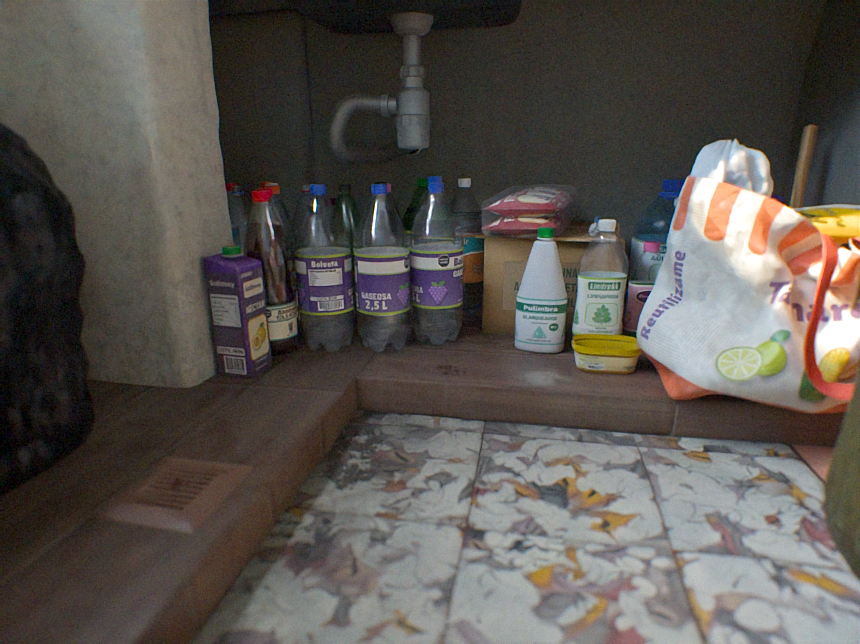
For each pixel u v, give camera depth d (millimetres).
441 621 536
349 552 635
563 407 912
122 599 473
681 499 723
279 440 752
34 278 618
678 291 910
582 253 1120
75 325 740
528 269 1051
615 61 1297
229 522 581
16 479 630
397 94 1148
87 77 807
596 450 851
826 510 555
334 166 1511
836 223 790
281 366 1026
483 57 1354
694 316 866
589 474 786
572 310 1159
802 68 1223
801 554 613
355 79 1431
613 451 847
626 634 513
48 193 636
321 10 1048
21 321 611
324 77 1446
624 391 899
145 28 775
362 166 1496
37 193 621
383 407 982
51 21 790
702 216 830
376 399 980
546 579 588
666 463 811
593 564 609
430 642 512
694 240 853
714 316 851
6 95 835
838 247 770
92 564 515
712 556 614
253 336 961
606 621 530
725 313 840
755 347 794
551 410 918
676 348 854
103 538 552
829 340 768
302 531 674
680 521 678
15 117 844
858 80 1038
